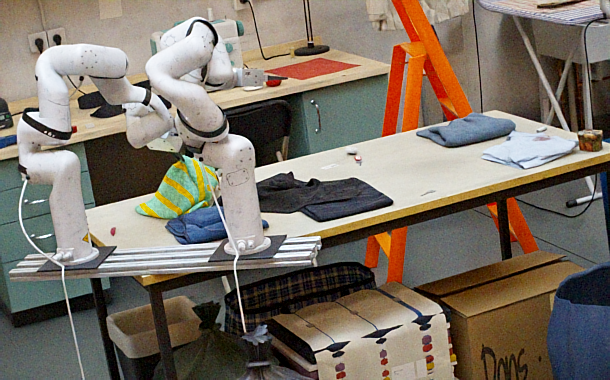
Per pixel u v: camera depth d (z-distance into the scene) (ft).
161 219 14.017
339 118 19.636
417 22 16.988
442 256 19.105
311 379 12.389
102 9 20.474
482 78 23.230
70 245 12.559
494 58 23.241
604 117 24.330
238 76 13.203
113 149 21.005
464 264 18.673
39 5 20.040
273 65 20.803
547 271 14.841
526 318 14.326
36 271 12.604
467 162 14.510
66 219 12.488
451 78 17.176
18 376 16.908
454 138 15.110
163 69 11.627
